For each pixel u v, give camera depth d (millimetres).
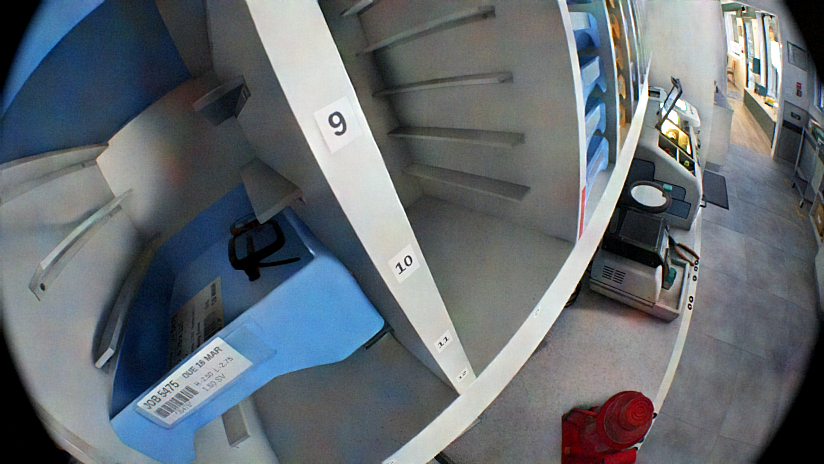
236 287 169
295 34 56
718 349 694
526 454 397
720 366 608
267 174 175
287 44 55
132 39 65
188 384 63
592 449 281
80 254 82
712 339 771
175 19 75
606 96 293
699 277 1127
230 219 259
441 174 353
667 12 807
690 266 546
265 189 145
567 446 365
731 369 528
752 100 1670
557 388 505
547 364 569
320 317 94
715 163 1647
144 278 153
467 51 223
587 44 263
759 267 755
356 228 84
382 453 151
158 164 198
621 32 321
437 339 131
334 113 69
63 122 52
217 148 241
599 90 296
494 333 216
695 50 798
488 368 194
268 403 207
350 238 97
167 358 120
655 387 366
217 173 248
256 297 152
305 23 56
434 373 202
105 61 57
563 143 208
